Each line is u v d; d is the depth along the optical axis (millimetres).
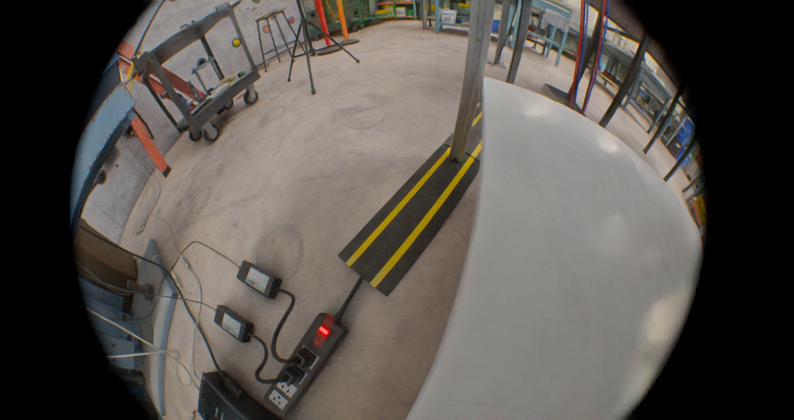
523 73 846
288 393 192
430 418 62
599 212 112
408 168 451
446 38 1380
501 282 101
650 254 70
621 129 582
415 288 315
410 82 713
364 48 1199
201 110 538
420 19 2916
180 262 366
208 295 316
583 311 77
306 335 251
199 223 435
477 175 425
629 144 499
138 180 669
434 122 540
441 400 69
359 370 246
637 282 66
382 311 299
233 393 165
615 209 110
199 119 543
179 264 362
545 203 124
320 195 433
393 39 1365
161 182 662
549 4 593
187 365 199
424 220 368
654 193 104
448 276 319
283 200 438
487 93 217
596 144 161
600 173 135
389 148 492
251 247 379
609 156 149
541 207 123
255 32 1205
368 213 398
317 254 361
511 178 139
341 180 450
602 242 98
